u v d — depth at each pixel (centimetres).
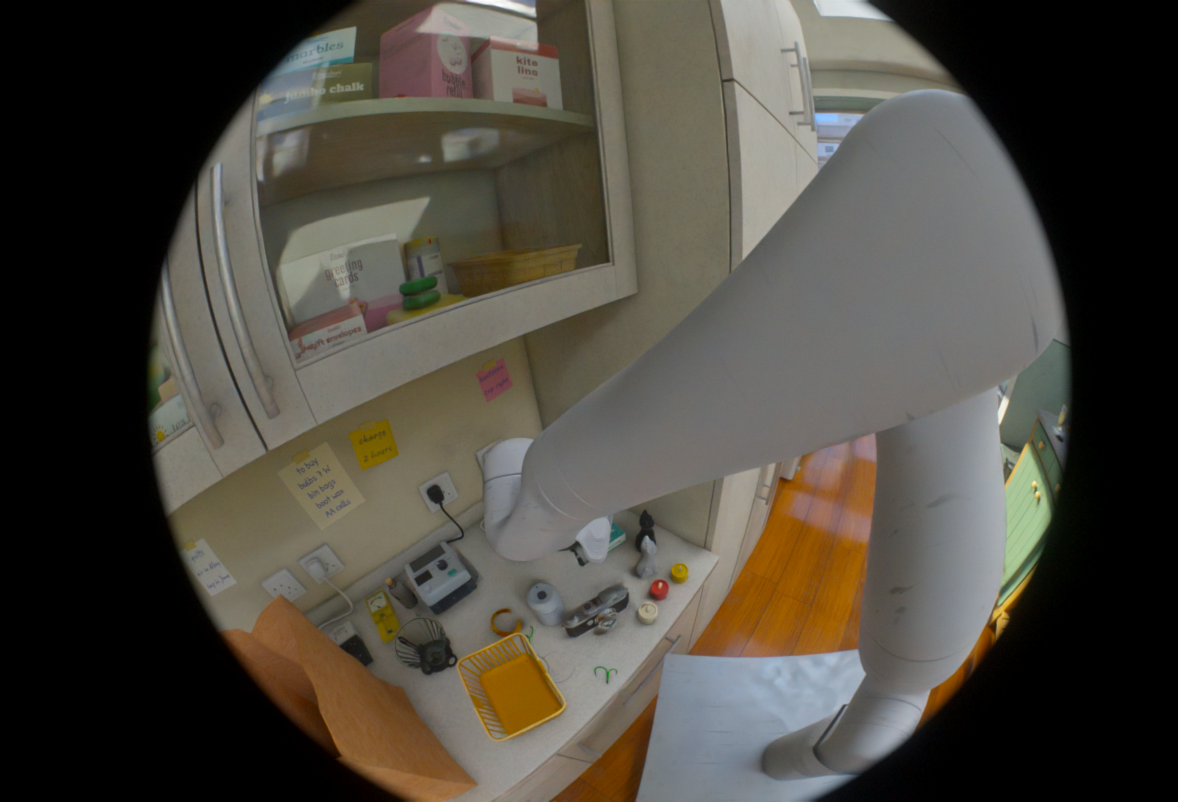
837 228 6.6
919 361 6.3
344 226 45.3
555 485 18.4
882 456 13.8
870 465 195.1
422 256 51.8
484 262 46.2
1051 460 65.0
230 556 34.6
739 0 28.4
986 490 9.1
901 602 10.6
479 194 63.9
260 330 18.5
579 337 71.1
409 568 62.4
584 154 48.8
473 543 77.7
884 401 7.4
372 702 26.9
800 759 19.7
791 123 53.9
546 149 53.1
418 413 67.2
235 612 32.8
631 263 53.1
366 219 48.1
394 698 36.0
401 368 29.9
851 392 7.8
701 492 65.8
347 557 57.5
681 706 40.7
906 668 9.5
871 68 117.9
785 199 55.9
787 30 47.9
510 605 62.1
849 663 39.8
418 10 26.6
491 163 58.4
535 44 34.7
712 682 43.8
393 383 29.5
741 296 9.1
